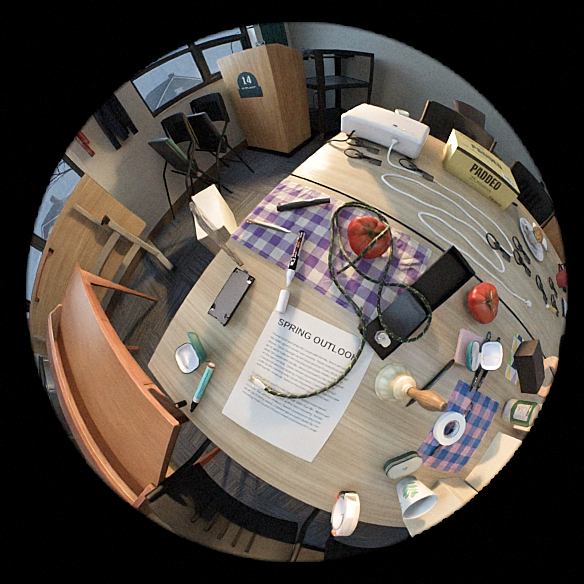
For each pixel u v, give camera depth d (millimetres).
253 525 241
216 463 857
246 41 573
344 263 366
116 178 799
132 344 1192
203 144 1124
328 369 314
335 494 228
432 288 302
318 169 457
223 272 397
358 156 448
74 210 482
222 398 319
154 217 1345
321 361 319
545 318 222
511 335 255
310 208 415
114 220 809
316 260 375
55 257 455
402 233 369
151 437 250
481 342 266
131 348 1084
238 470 834
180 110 843
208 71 720
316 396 302
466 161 327
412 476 211
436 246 356
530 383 162
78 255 640
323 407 294
